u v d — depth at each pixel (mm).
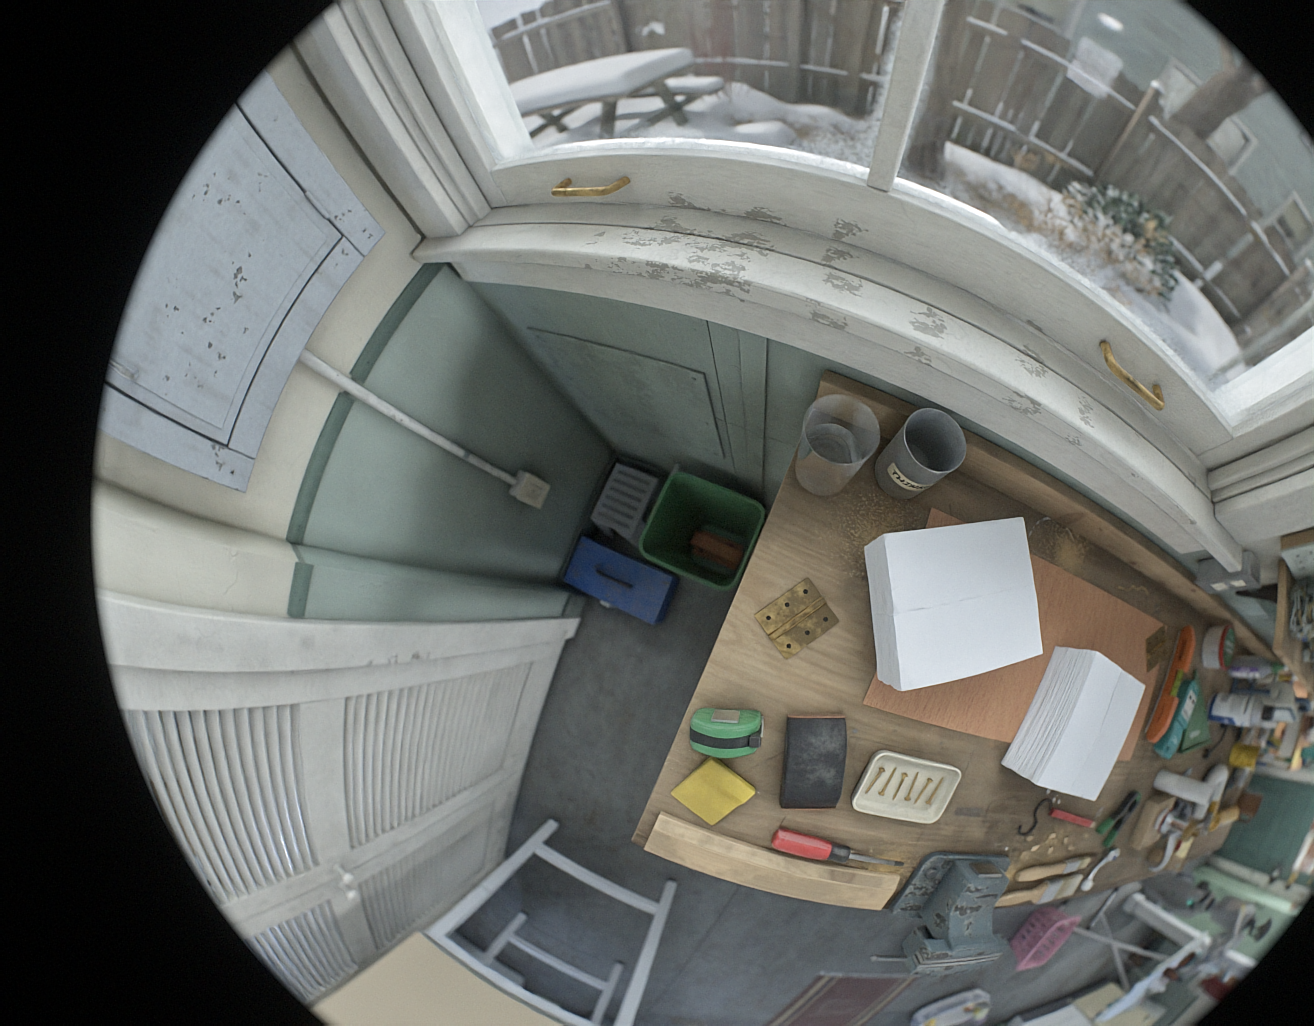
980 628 345
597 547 1225
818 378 446
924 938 267
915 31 78
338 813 266
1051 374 255
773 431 649
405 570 521
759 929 993
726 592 1317
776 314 339
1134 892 801
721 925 998
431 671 597
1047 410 249
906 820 369
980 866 312
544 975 805
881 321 260
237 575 148
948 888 305
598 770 1167
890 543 367
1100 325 213
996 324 264
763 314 345
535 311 507
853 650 420
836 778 354
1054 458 341
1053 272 202
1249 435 158
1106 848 320
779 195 249
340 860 214
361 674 395
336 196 121
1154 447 247
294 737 222
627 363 583
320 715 286
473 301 491
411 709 540
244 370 110
